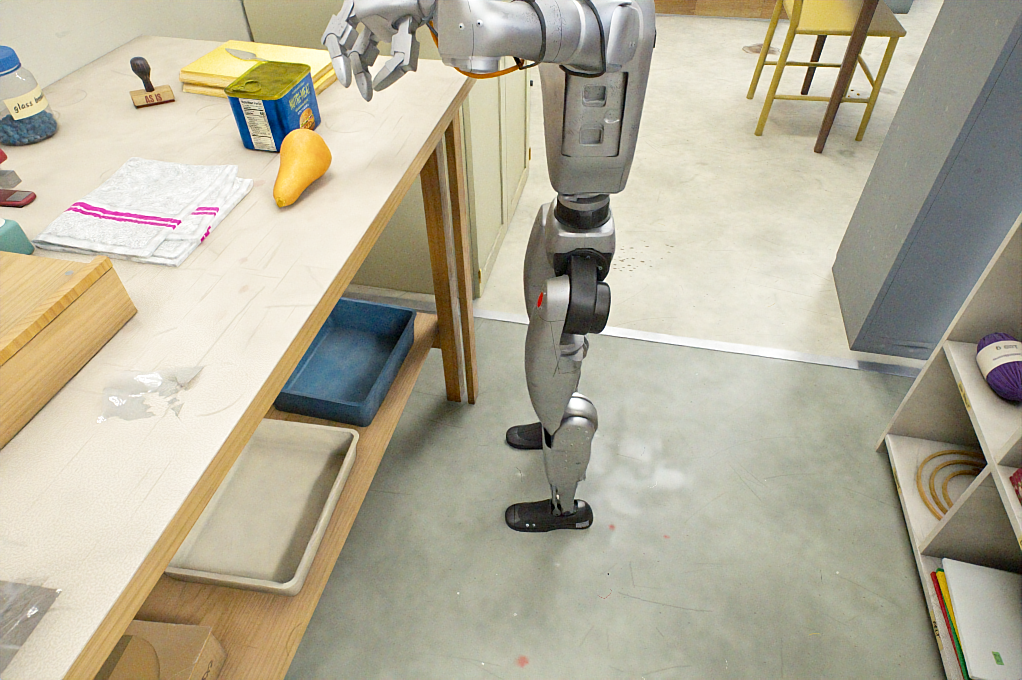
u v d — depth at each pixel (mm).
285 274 760
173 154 970
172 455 574
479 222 1949
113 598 482
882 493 1583
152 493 546
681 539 1497
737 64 3522
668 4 4052
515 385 1847
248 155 968
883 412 1765
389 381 1446
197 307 718
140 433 592
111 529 523
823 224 2416
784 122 3019
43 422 603
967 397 1282
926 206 1592
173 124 1042
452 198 1347
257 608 1108
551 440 1308
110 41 1265
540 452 1677
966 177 1527
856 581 1425
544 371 1132
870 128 2962
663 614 1373
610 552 1475
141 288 743
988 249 1635
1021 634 1222
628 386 1840
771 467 1639
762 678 1284
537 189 2619
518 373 1881
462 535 1508
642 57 823
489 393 1826
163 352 667
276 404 1400
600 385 1844
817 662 1305
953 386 1477
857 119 3028
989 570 1310
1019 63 1355
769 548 1480
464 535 1508
